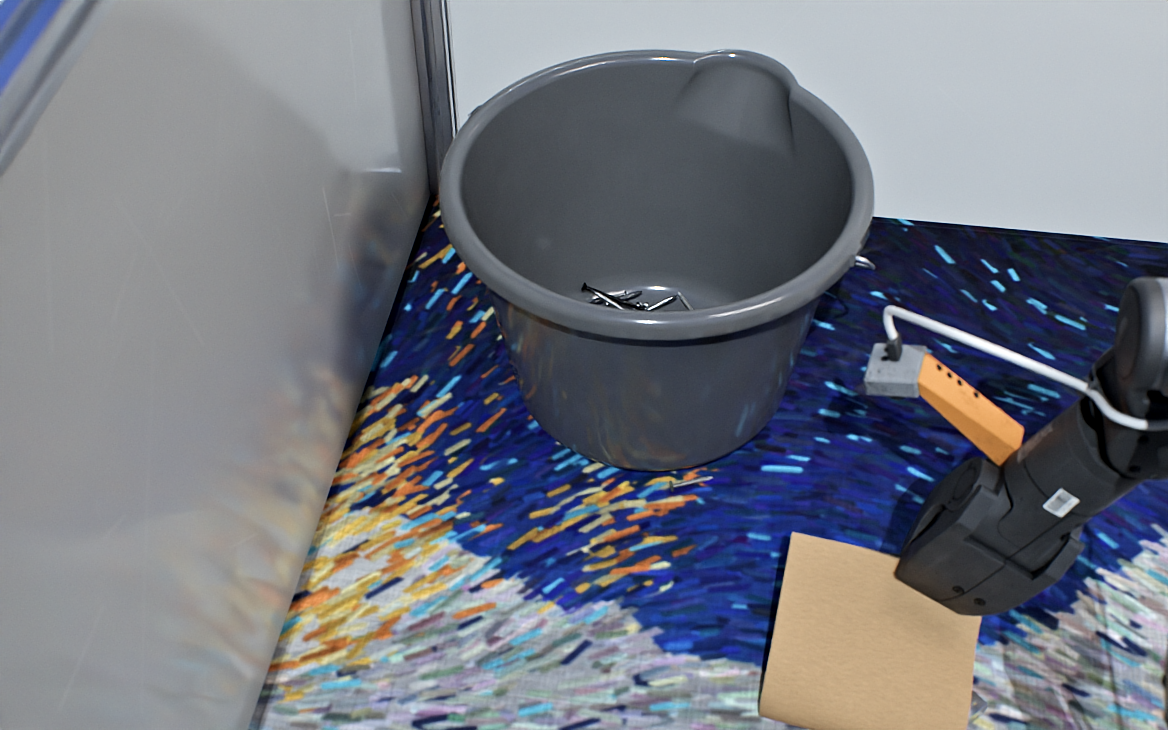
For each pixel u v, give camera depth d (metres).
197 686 1.075
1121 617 1.260
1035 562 1.074
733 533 1.322
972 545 1.079
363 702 1.213
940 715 1.143
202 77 0.971
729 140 1.406
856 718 1.150
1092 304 1.509
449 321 1.502
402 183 1.508
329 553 1.312
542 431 1.404
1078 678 1.221
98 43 0.822
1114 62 1.433
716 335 1.162
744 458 1.379
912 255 1.560
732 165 1.418
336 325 1.329
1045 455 1.022
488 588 1.286
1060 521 1.037
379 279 1.458
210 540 1.072
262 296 1.128
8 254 0.749
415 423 1.412
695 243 1.482
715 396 1.266
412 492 1.357
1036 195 1.552
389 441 1.398
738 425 1.324
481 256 1.201
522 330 1.259
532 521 1.334
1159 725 1.191
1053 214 1.565
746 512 1.338
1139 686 1.215
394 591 1.285
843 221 1.270
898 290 1.525
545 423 1.360
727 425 1.313
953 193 1.565
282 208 1.153
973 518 1.063
